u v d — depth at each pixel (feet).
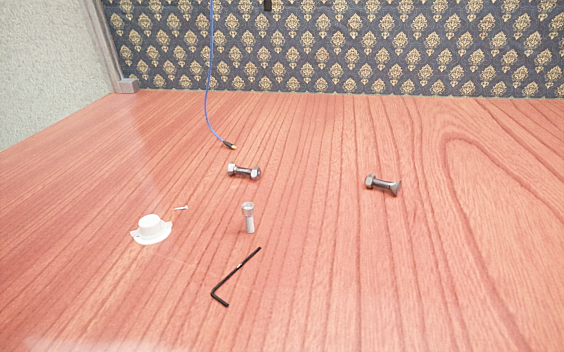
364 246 1.429
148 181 1.889
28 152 2.206
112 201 1.729
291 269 1.325
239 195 1.762
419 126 2.498
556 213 1.602
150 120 2.655
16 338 1.094
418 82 2.995
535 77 2.864
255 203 1.701
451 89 2.997
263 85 3.172
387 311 1.156
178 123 2.596
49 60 3.476
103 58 3.080
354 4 2.704
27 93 3.724
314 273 1.306
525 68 2.832
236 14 2.846
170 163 2.062
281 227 1.541
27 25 3.299
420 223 1.552
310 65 3.018
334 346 1.052
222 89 3.240
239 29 2.911
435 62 2.884
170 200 1.731
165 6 2.874
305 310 1.165
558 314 1.140
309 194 1.763
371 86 3.063
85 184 1.870
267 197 1.744
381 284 1.256
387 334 1.083
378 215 1.606
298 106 2.884
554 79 2.857
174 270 1.327
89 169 2.010
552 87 2.895
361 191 1.781
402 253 1.391
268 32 2.899
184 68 3.163
